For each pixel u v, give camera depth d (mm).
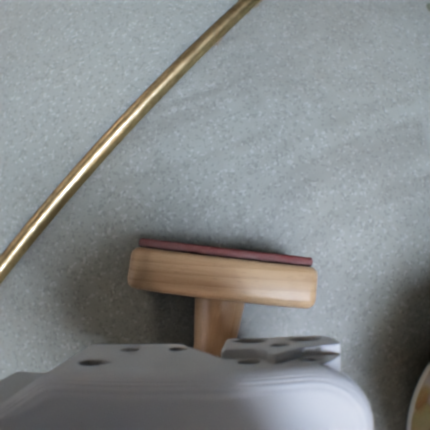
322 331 148
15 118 168
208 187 160
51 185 161
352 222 157
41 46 175
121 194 160
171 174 161
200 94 168
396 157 162
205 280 122
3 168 163
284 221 157
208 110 167
